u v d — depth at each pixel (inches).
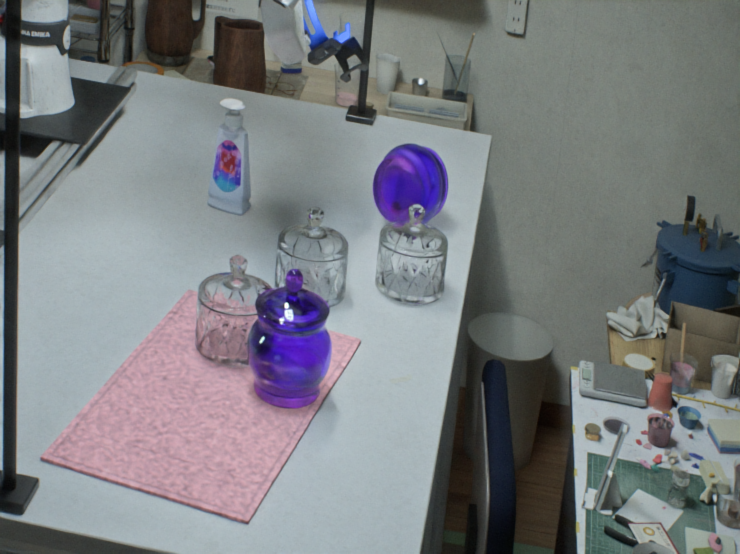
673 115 156.16
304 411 84.77
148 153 114.08
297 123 123.22
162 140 116.61
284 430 82.83
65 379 84.93
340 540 75.12
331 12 156.81
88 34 160.41
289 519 76.11
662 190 158.70
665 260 147.59
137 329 90.81
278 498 77.56
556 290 163.36
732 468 104.51
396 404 87.03
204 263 99.45
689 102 155.56
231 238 103.20
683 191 158.48
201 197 108.39
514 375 154.77
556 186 159.83
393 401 87.28
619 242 160.94
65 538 73.22
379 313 96.44
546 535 150.08
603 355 165.04
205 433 81.59
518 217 161.33
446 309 98.07
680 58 154.29
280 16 93.46
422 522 77.31
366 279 100.37
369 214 109.46
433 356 92.46
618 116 156.82
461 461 159.78
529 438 159.05
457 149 122.64
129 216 104.20
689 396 112.52
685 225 148.21
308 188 112.14
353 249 104.09
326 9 156.78
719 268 144.92
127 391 84.28
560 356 165.63
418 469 81.49
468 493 154.76
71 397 83.39
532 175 159.75
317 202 110.15
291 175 113.84
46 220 102.06
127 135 116.60
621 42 154.46
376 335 93.87
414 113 146.89
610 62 155.20
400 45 157.07
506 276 163.50
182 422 82.24
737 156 156.72
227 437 81.52
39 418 81.20
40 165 105.32
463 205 112.98
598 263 161.91
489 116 158.32
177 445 80.26
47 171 104.50
